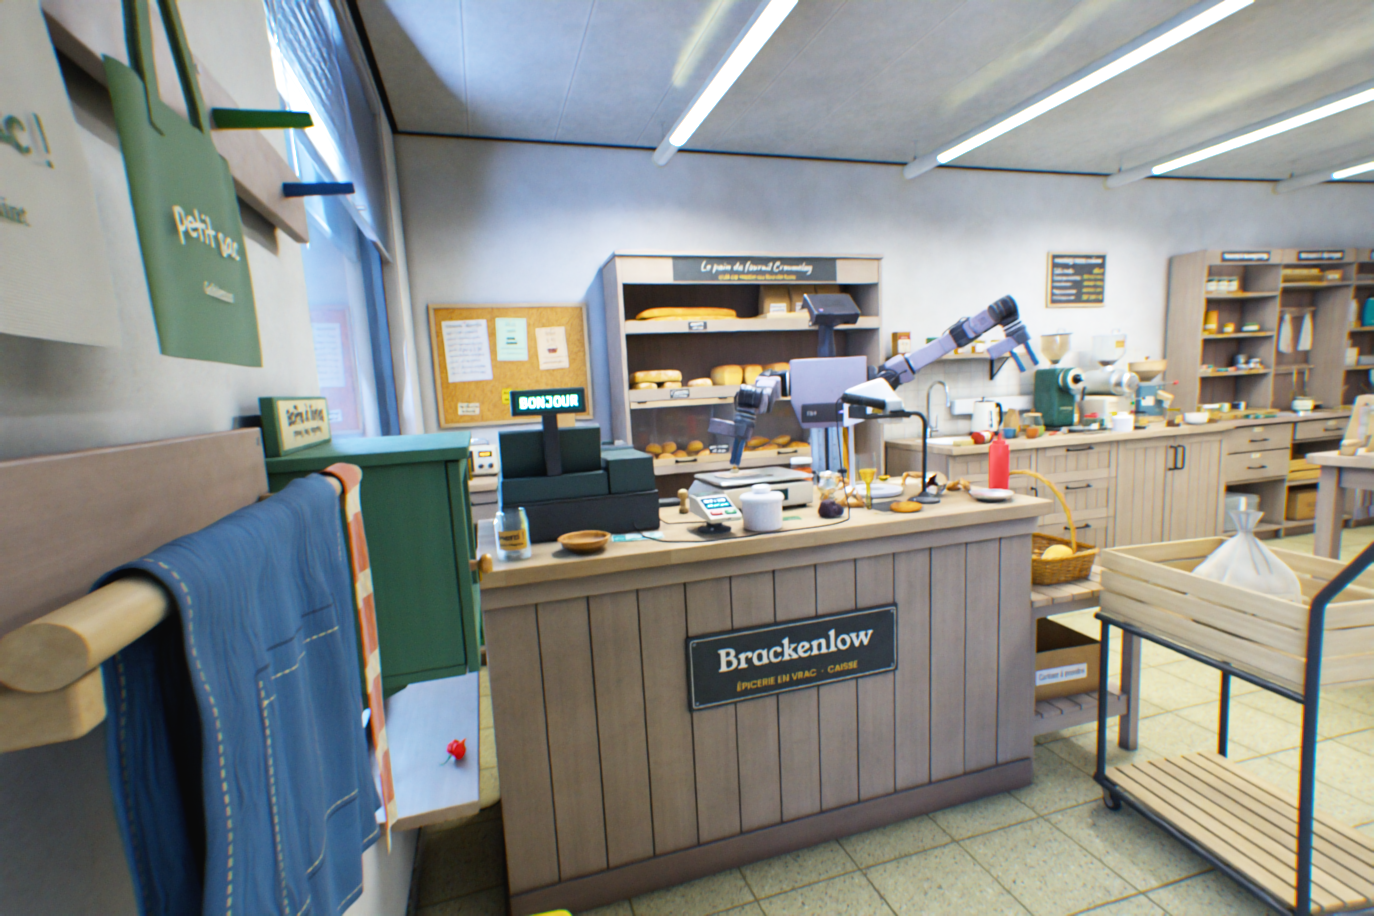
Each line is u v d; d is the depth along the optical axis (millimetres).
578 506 1729
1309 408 4765
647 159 3508
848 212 3900
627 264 3171
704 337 3693
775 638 1759
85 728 249
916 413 1960
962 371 4277
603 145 3428
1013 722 2065
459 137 3218
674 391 3315
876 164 3918
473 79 2643
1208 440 4178
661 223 3571
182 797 367
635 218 3525
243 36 1003
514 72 2600
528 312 3404
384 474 835
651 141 3398
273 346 975
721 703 1733
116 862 502
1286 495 4776
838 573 1806
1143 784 1913
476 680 2010
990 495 1927
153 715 324
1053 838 1864
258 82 1048
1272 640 1470
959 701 1988
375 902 1306
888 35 2465
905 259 4053
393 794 761
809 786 1860
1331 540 2723
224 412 767
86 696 251
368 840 603
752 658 1745
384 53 2423
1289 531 4887
